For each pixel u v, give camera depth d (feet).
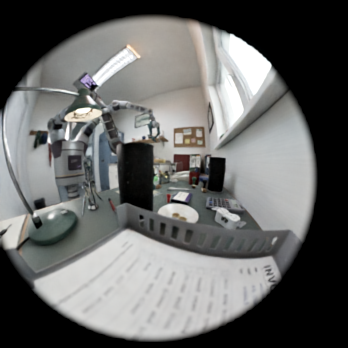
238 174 1.067
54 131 1.343
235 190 1.136
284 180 0.189
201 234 0.510
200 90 3.723
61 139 1.614
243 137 0.813
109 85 3.687
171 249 0.383
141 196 0.678
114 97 5.157
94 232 0.508
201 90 3.690
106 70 2.324
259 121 0.387
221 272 0.176
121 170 0.650
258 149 0.515
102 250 0.333
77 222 0.567
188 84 3.723
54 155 1.559
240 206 0.673
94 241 0.425
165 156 5.906
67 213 0.567
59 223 0.407
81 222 0.582
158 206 0.999
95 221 0.640
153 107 5.659
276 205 0.243
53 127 1.291
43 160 3.194
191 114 4.513
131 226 0.611
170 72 2.913
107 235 0.467
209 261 0.256
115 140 1.650
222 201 0.880
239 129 0.790
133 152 0.606
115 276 0.208
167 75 3.190
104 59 1.535
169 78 3.438
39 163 2.946
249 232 0.216
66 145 1.725
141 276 0.225
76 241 0.375
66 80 1.764
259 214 0.436
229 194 1.222
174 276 0.220
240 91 0.657
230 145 1.385
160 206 0.999
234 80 0.630
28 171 2.235
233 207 0.699
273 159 0.306
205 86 2.421
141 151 0.622
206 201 1.060
